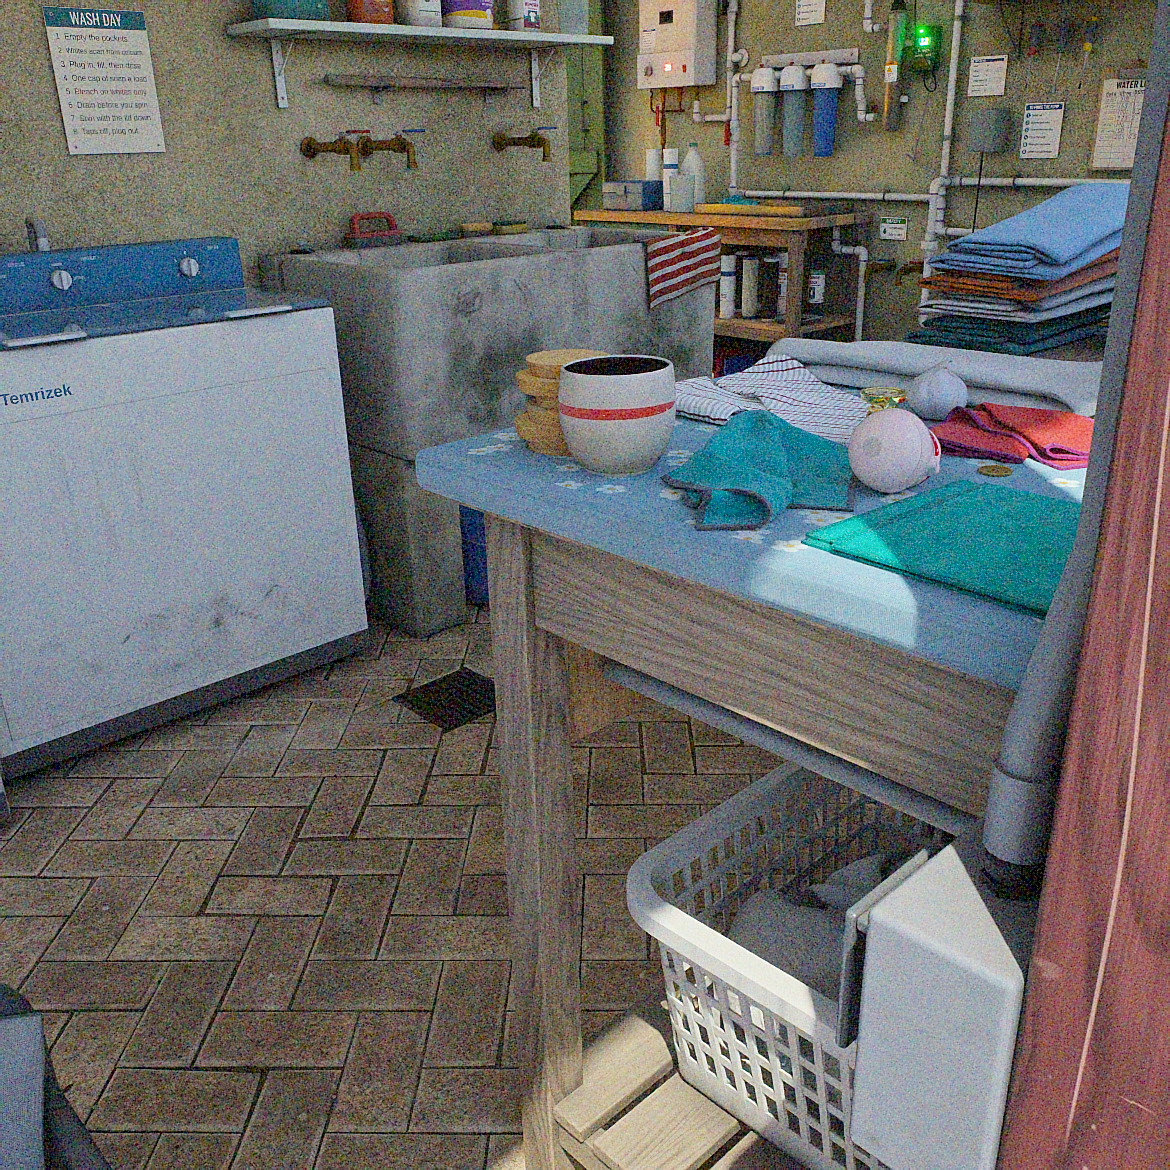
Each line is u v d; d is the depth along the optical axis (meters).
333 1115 1.362
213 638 2.252
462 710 2.310
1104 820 0.422
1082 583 0.451
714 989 1.214
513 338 2.525
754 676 0.773
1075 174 3.813
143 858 1.858
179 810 1.990
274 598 2.326
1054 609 0.467
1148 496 0.377
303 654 2.414
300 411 2.254
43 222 2.337
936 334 1.349
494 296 2.455
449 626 2.695
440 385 2.420
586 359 0.860
